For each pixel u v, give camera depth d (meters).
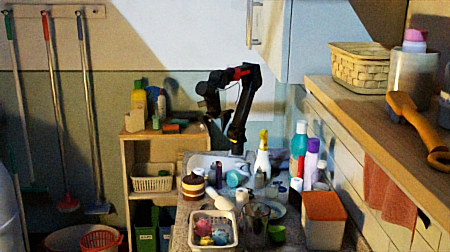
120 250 2.747
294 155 1.664
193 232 1.347
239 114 1.934
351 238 1.342
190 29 2.404
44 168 2.640
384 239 1.119
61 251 2.308
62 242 2.535
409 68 0.720
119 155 2.638
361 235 1.273
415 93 0.731
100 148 2.616
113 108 2.535
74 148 2.606
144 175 2.620
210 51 2.452
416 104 0.738
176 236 1.360
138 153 2.632
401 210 0.849
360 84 0.848
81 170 2.658
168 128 2.284
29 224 2.766
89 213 2.603
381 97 0.840
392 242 1.073
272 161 1.874
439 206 0.440
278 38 1.071
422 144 0.595
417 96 0.732
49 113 2.524
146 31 2.395
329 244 1.285
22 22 2.342
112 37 2.396
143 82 2.492
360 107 0.770
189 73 2.489
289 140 2.458
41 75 2.446
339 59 0.920
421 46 0.726
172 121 2.385
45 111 2.518
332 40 1.021
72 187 2.694
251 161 1.939
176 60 2.459
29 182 2.666
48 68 2.435
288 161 1.874
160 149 2.631
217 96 1.738
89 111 2.439
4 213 1.674
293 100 2.338
